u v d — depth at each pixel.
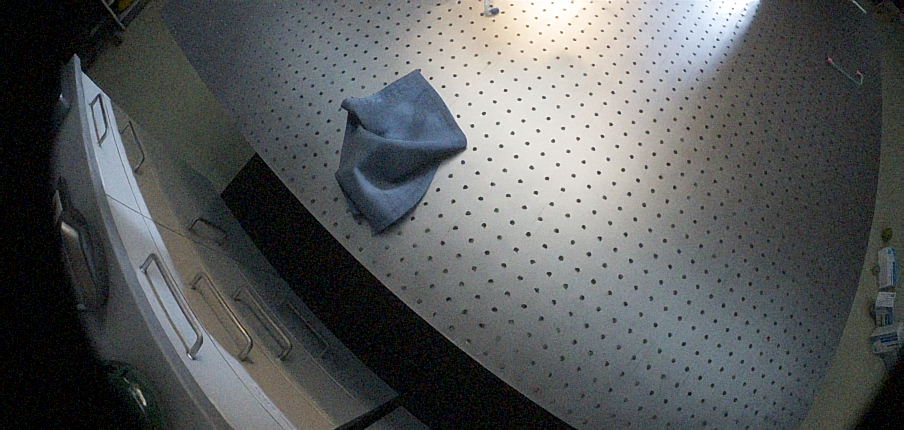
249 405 0.381
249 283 0.795
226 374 0.399
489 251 0.496
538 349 0.445
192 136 1.396
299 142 0.557
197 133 1.402
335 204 0.518
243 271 0.823
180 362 0.305
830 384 0.957
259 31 0.657
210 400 0.315
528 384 0.427
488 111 0.578
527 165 0.543
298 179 0.533
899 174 1.329
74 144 0.398
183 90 1.503
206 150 1.368
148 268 0.417
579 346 0.446
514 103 0.583
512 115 0.575
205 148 1.372
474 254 0.494
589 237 0.503
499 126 0.568
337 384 0.704
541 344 0.448
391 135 0.554
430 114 0.573
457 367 1.080
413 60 0.616
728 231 0.502
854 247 0.479
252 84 0.604
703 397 0.407
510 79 0.601
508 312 0.464
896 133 1.437
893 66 1.668
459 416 1.014
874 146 0.563
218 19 0.682
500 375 0.432
